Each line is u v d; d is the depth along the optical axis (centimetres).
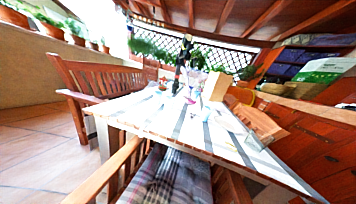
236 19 169.9
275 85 153.3
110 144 52.4
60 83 154.3
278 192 38.1
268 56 191.0
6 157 88.1
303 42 166.3
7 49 121.6
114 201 42.5
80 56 165.1
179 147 41.4
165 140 41.6
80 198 28.4
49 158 88.4
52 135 106.4
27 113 127.9
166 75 232.9
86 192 29.3
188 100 72.5
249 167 33.9
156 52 220.6
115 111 43.9
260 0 136.9
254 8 147.3
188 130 44.3
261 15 155.8
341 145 86.3
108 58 206.5
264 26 175.1
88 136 48.2
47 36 135.9
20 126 111.8
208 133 46.2
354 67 156.0
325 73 151.9
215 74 100.2
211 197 46.6
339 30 175.7
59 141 101.6
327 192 87.2
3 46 120.1
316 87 140.5
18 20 126.4
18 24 125.6
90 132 48.2
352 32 163.7
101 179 31.9
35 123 116.8
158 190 42.1
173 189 44.7
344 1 130.8
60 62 71.5
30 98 138.9
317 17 145.5
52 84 148.5
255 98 174.7
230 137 48.0
